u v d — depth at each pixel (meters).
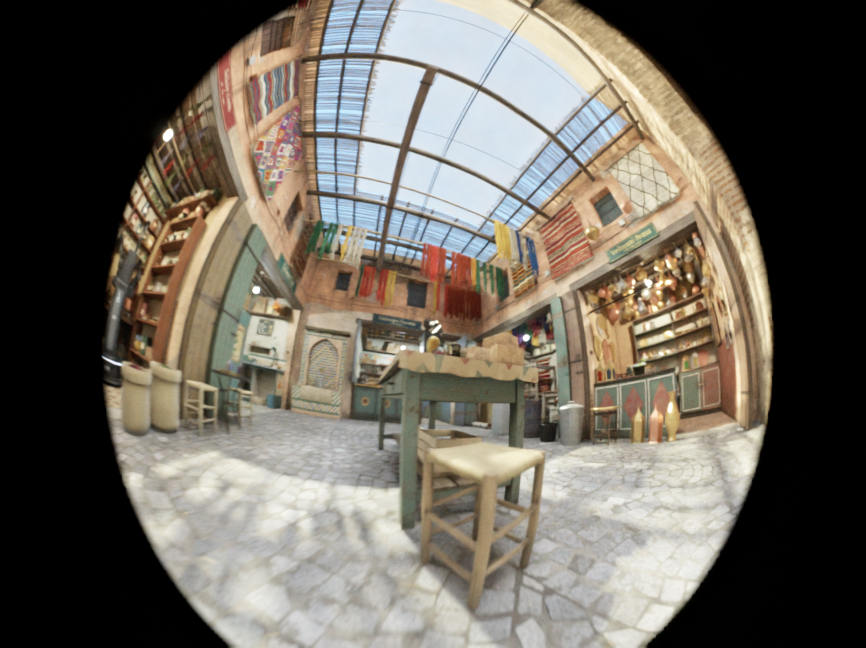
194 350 0.893
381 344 7.519
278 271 2.775
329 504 0.797
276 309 3.764
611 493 0.726
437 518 0.511
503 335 1.139
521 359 1.110
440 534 0.704
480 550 0.339
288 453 1.314
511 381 1.110
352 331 5.117
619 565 0.221
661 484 0.487
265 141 1.016
